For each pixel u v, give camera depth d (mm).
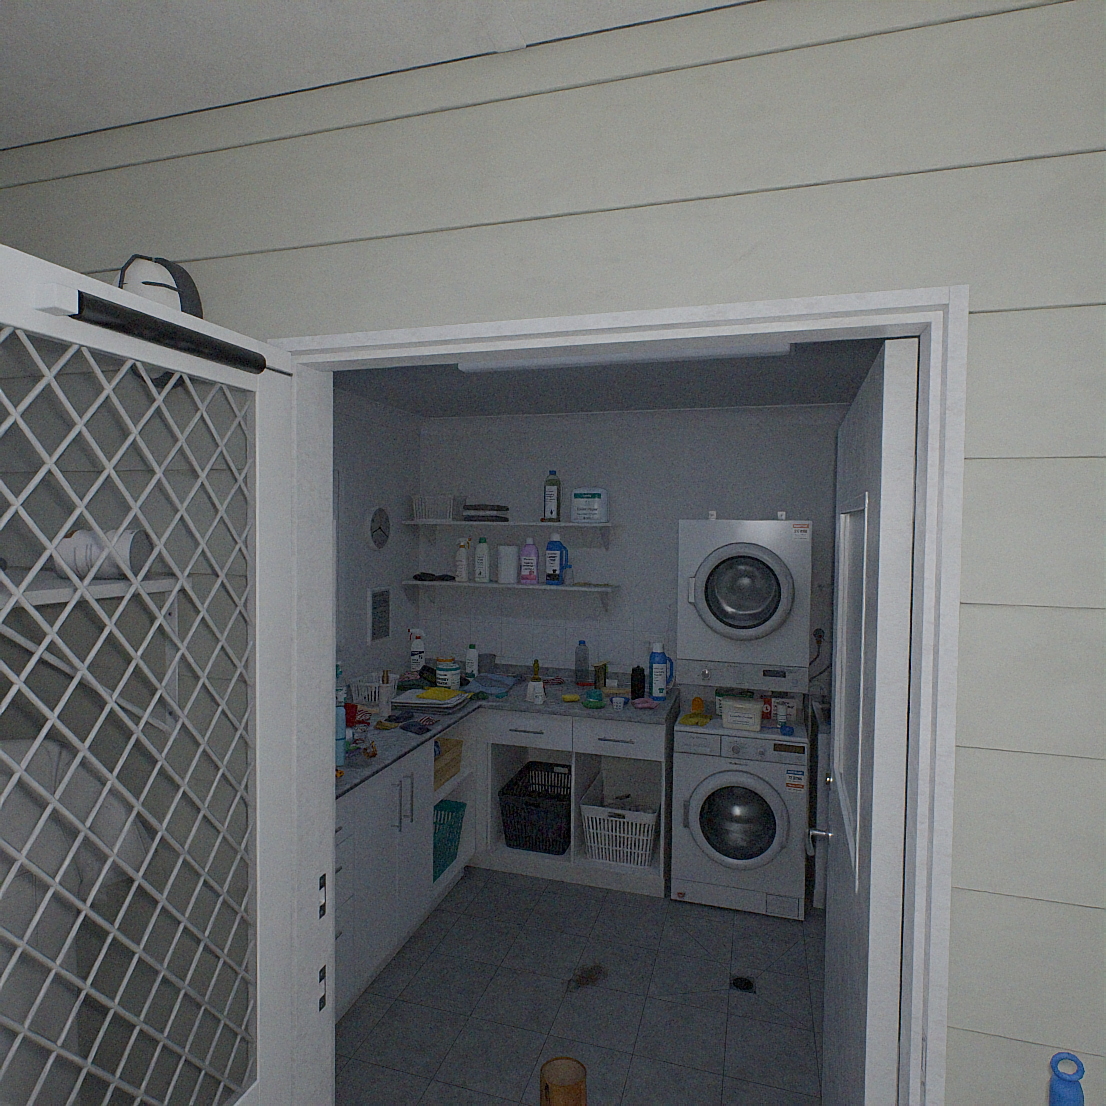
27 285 657
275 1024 1024
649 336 903
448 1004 2574
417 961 2825
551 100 917
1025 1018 780
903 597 924
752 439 3699
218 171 1071
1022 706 774
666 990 2666
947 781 793
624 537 3913
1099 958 763
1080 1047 765
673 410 3726
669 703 3485
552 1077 1763
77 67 970
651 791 3900
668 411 3745
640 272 885
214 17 871
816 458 3610
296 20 874
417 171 971
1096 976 763
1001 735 779
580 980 2718
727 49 843
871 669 986
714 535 3243
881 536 930
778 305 832
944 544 788
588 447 3958
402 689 3682
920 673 826
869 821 971
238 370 924
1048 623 770
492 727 3487
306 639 1096
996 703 782
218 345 844
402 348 1006
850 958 1182
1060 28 751
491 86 932
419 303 974
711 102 857
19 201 1191
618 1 836
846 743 1538
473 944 2944
